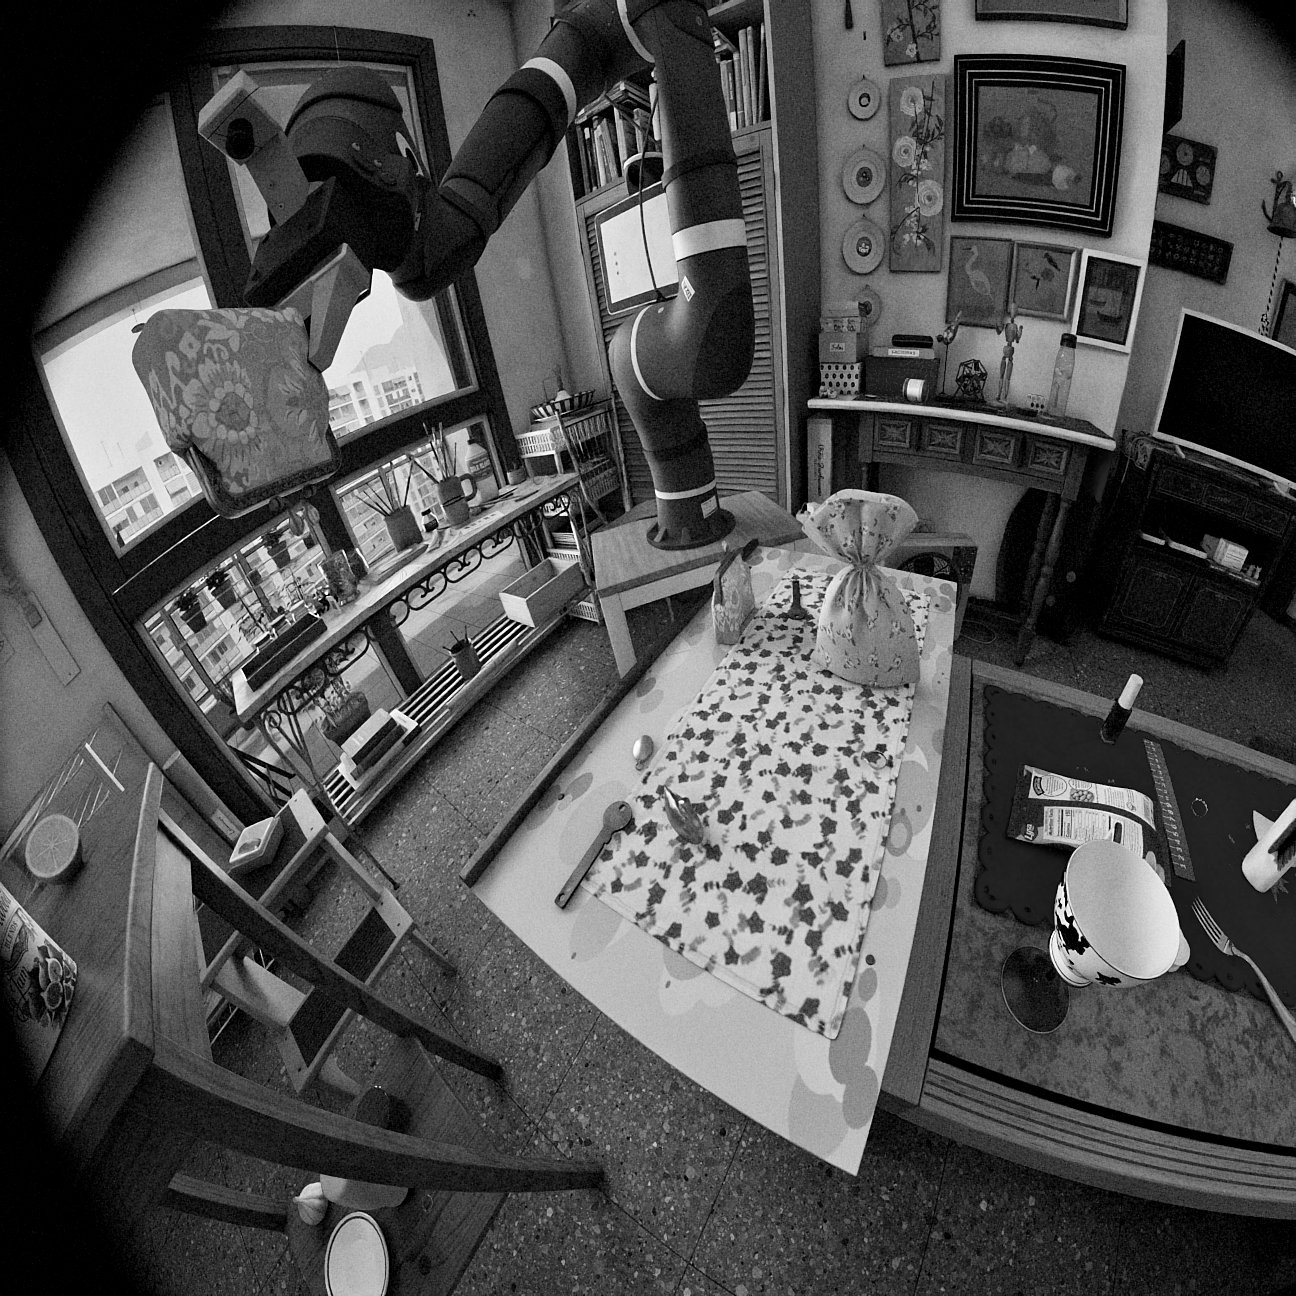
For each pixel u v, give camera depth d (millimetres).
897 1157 606
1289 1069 169
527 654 1896
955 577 1440
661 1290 489
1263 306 782
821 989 246
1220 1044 211
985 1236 485
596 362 1617
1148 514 1477
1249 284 779
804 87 868
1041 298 1022
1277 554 948
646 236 543
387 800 1322
